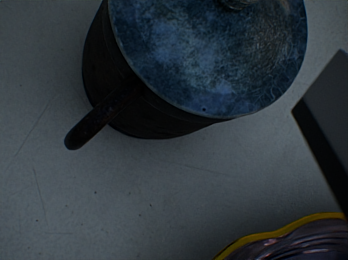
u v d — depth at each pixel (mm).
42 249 248
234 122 295
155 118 221
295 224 261
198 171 282
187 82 194
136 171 270
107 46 203
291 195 298
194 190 279
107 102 190
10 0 265
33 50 264
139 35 191
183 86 194
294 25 215
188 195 278
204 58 193
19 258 244
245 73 200
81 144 194
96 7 279
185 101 193
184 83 194
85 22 276
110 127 270
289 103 309
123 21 190
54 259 249
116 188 265
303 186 302
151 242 266
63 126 262
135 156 272
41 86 262
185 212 275
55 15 271
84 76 252
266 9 201
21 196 249
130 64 189
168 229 271
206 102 196
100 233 259
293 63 212
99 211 260
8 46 260
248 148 295
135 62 189
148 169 273
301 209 299
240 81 200
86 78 248
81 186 260
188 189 278
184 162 280
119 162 268
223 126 292
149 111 216
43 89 262
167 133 240
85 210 258
